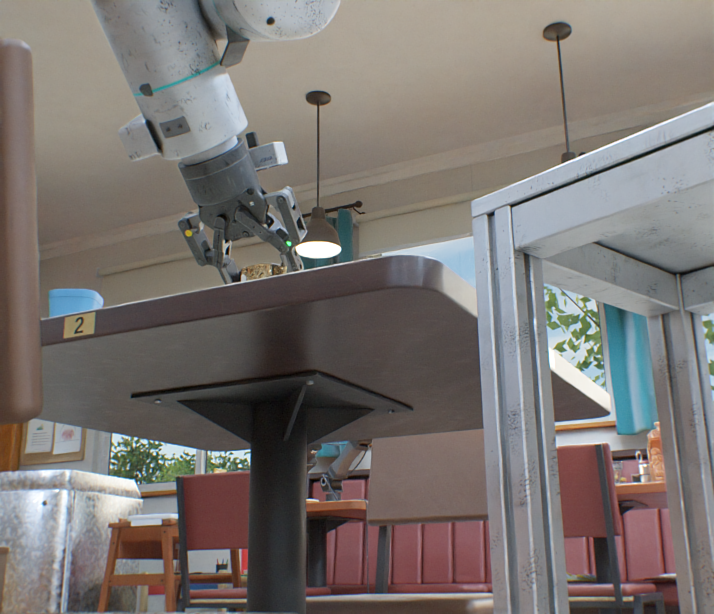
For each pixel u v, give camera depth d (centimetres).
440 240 466.0
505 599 64.0
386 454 183.3
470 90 417.1
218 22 86.9
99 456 538.9
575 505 253.7
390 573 418.7
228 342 90.9
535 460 65.7
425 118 441.9
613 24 368.8
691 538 82.5
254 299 80.8
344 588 384.1
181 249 548.4
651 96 425.1
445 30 370.9
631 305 85.3
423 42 378.9
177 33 86.0
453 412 132.1
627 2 354.7
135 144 91.4
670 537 369.0
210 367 101.5
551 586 64.1
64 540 390.0
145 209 544.4
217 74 89.7
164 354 95.3
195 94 88.2
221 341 90.5
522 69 400.5
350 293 76.5
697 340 87.7
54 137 454.4
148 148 91.2
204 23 88.9
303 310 80.5
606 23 368.0
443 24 366.8
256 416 118.6
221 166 92.3
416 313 82.0
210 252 101.7
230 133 91.0
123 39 85.9
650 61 396.0
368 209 494.5
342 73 401.2
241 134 454.6
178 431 144.7
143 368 101.4
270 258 513.8
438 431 149.2
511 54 388.8
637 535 375.0
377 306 79.7
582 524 252.3
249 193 95.6
